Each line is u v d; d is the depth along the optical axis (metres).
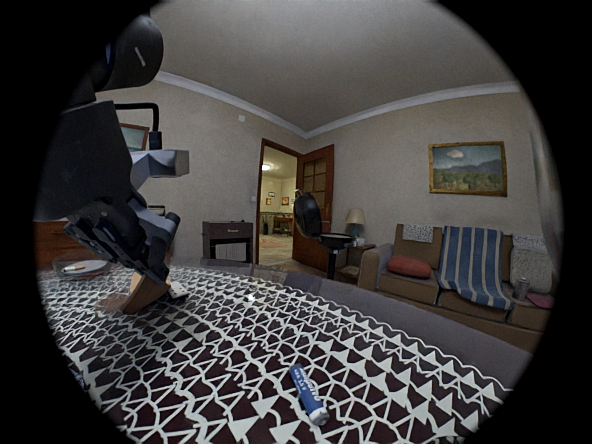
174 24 0.535
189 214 1.609
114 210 0.060
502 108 0.686
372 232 1.994
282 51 1.016
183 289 0.174
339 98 1.677
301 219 1.239
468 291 0.676
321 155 2.329
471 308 0.656
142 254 0.117
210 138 1.641
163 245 0.085
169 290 0.163
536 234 0.613
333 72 1.253
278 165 4.851
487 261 0.792
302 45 0.944
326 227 2.301
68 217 0.052
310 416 0.056
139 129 1.042
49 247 0.422
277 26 0.748
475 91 0.835
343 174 2.289
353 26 0.696
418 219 1.553
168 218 0.090
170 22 0.505
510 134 0.697
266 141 2.215
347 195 2.259
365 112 1.868
